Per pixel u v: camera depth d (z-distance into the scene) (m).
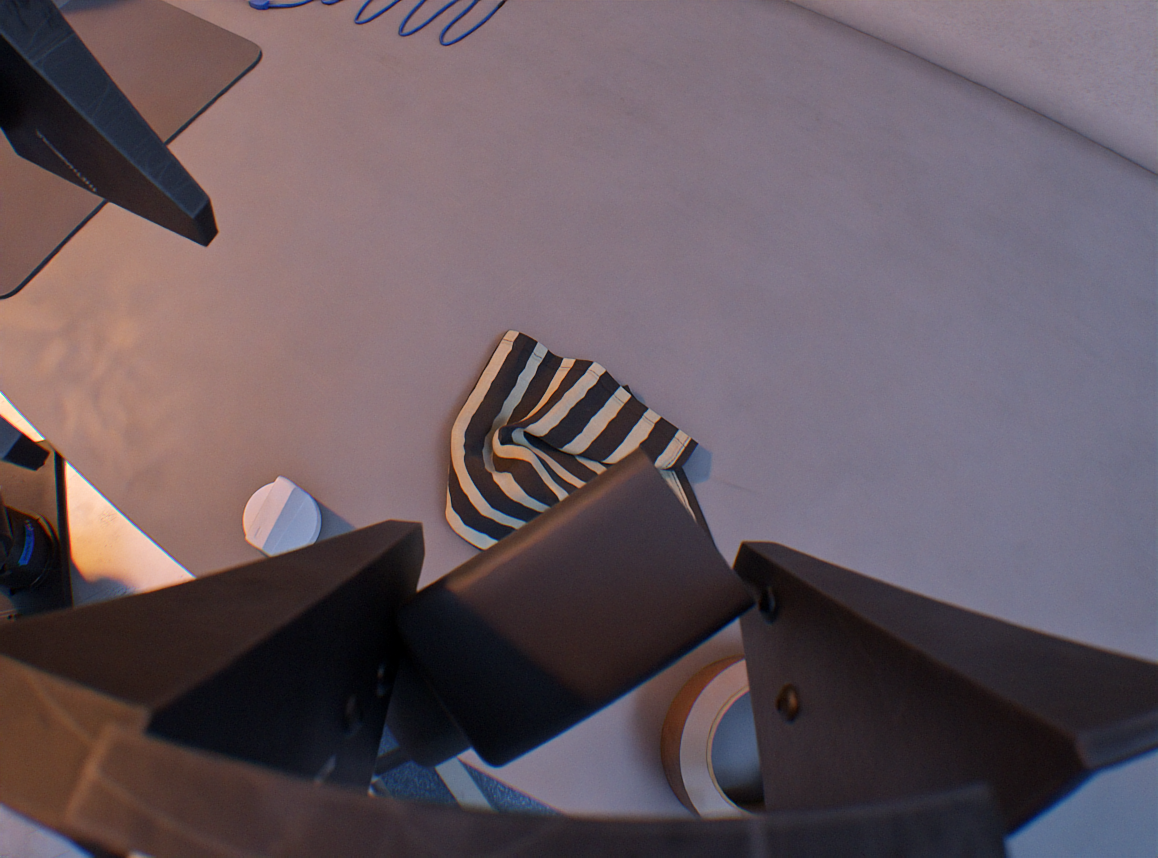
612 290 0.521
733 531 0.409
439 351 0.482
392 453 0.432
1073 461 0.433
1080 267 0.553
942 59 0.721
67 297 0.482
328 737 0.065
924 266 0.547
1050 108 0.680
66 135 0.132
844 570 0.091
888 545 0.400
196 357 0.463
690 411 0.462
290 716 0.055
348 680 0.074
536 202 0.570
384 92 0.641
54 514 0.438
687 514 0.098
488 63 0.673
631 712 0.336
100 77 0.127
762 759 0.085
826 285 0.532
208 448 0.422
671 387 0.473
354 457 0.428
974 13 0.663
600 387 0.451
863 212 0.582
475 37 0.697
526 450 0.403
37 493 0.445
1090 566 0.379
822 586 0.081
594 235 0.552
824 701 0.070
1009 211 0.592
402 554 0.106
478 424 0.434
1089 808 0.266
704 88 0.669
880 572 0.389
